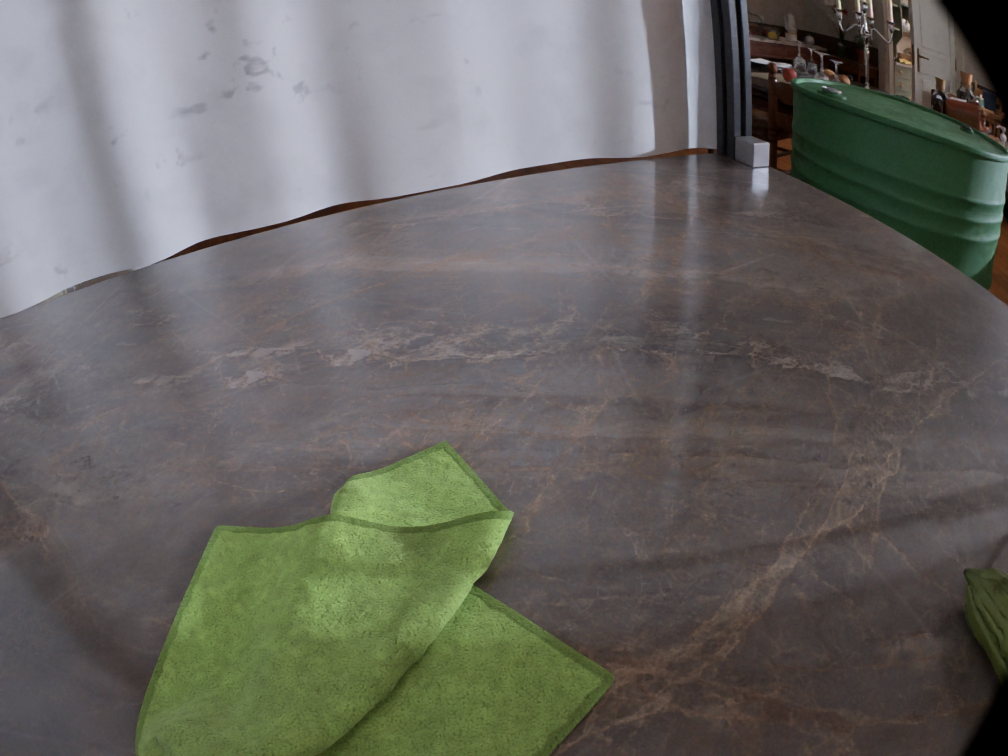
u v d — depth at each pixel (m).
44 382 0.477
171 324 0.519
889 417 0.285
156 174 0.619
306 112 0.640
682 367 0.361
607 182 0.664
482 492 0.301
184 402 0.413
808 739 0.161
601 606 0.238
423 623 0.234
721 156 0.734
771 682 0.187
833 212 0.547
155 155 0.609
